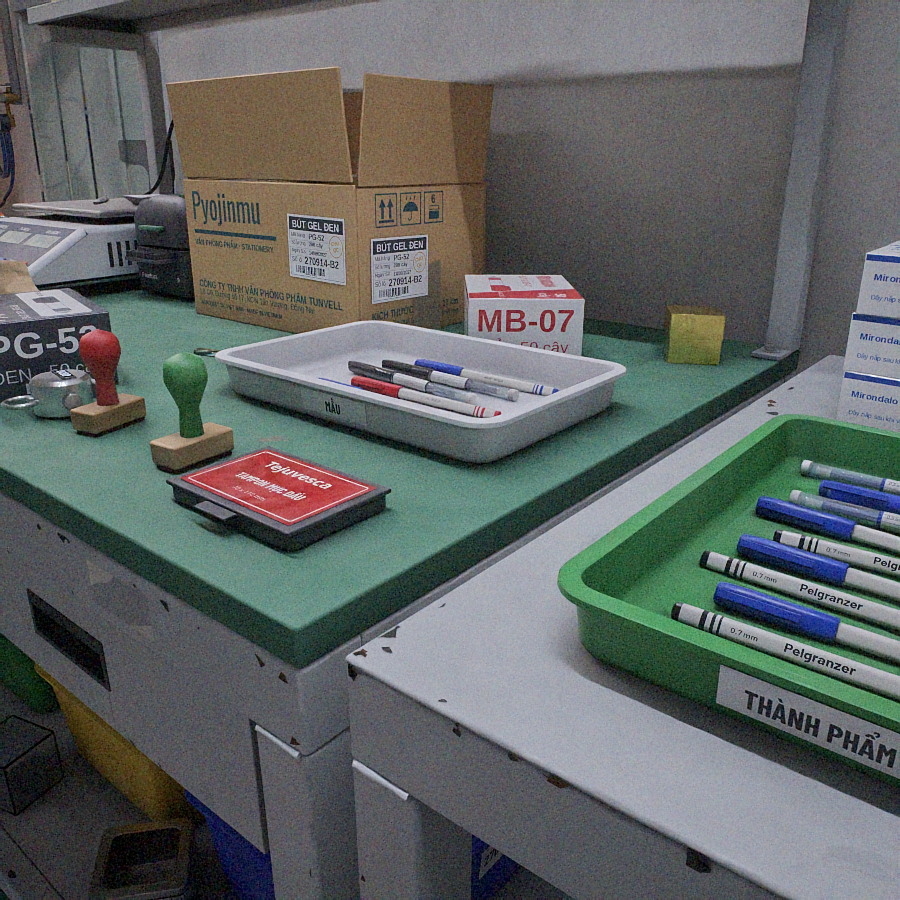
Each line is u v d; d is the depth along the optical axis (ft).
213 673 1.340
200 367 1.670
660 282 3.182
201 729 1.476
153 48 4.612
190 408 1.697
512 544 1.560
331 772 1.279
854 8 2.506
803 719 0.881
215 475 1.560
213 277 3.222
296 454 1.800
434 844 1.129
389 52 3.721
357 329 2.605
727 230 2.958
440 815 1.124
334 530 1.420
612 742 0.924
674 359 2.601
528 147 3.394
